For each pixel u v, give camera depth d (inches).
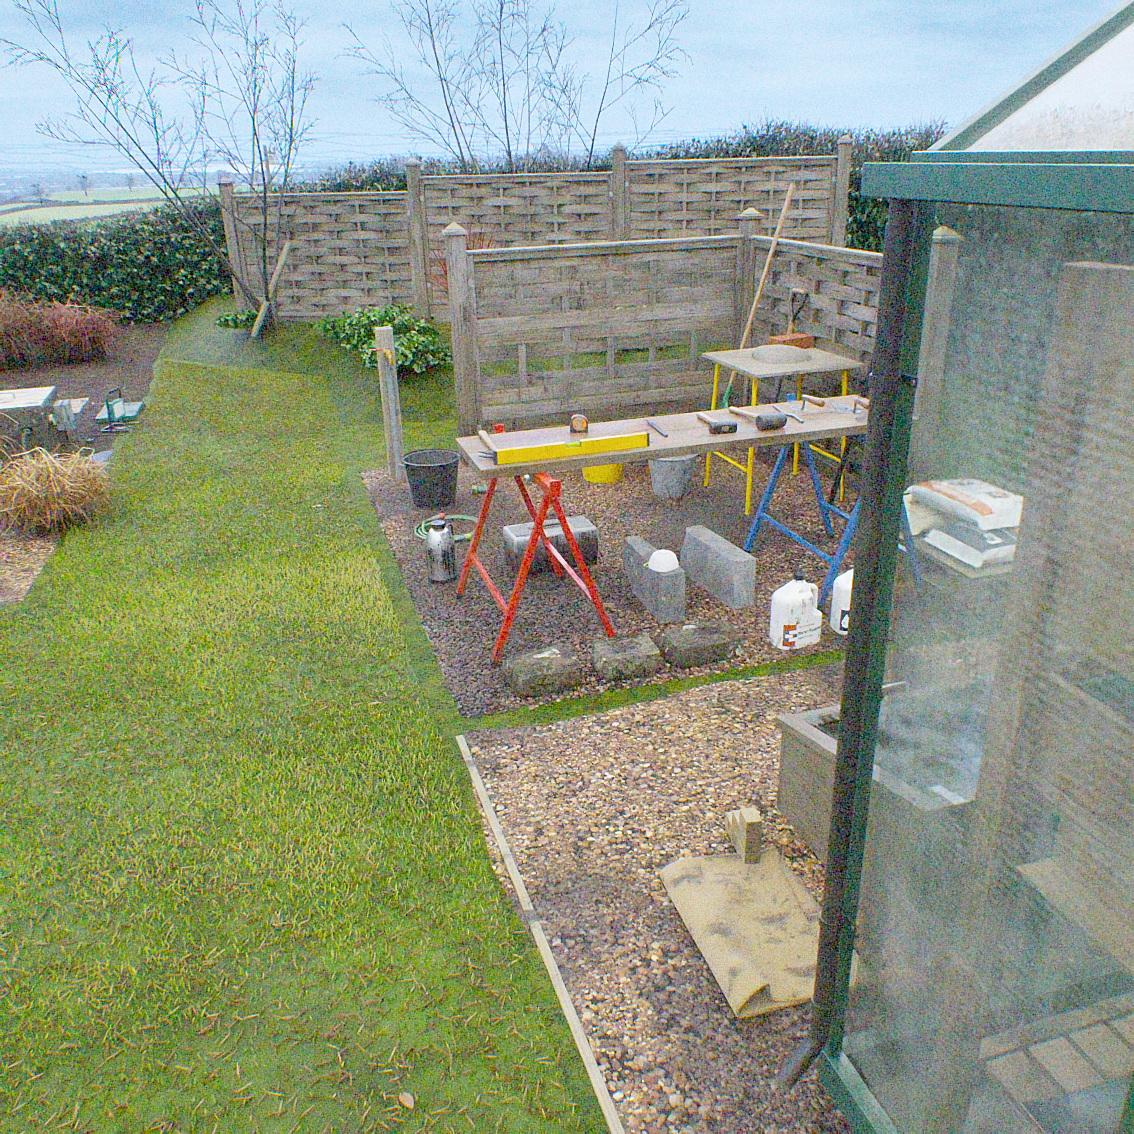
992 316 293.20
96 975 91.97
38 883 103.26
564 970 91.07
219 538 196.51
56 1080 81.21
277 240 354.28
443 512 206.77
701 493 213.59
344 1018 86.61
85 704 137.89
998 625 152.65
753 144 408.93
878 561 60.26
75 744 128.50
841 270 204.73
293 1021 86.46
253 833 110.61
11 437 246.75
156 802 116.44
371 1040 84.06
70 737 130.10
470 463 143.86
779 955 91.65
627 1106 78.02
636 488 217.69
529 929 95.97
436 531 170.30
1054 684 56.58
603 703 134.49
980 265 295.98
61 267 444.97
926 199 48.87
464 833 109.23
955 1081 68.57
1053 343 50.76
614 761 121.75
